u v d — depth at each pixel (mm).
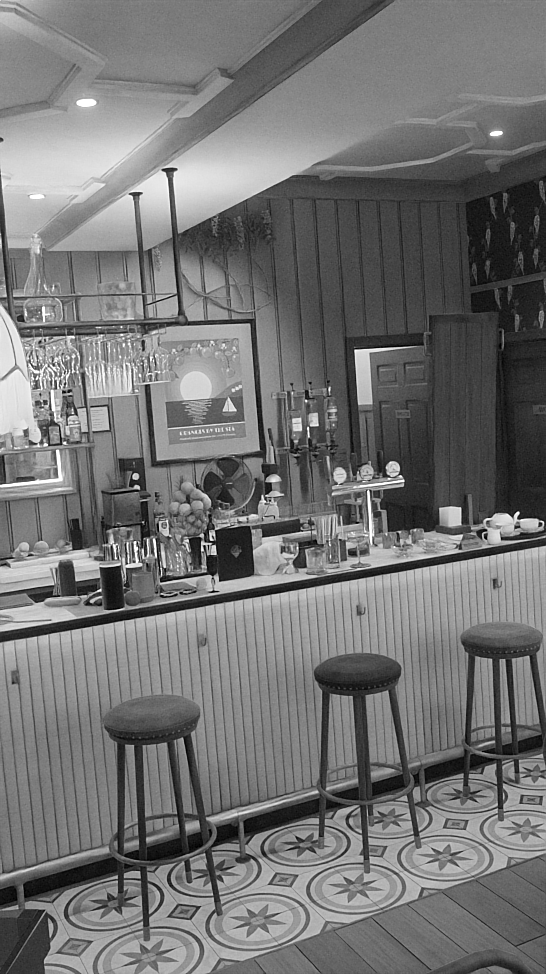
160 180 4165
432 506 4987
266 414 6543
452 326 4866
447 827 3954
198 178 4181
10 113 3304
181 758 3854
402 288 6972
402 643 4299
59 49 2716
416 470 7876
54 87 3116
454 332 4877
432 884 3518
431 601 4356
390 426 8156
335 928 3281
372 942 3185
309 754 4118
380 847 3826
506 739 4337
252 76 3052
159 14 2585
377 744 4267
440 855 3727
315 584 4009
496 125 5502
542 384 6788
